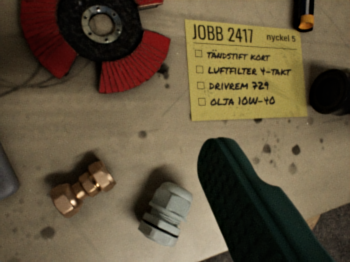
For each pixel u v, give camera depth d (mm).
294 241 61
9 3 211
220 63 269
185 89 256
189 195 218
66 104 220
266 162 281
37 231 207
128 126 235
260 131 281
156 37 241
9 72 208
